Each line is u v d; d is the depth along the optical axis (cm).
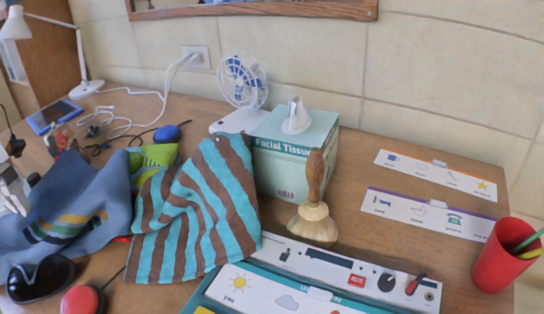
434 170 53.9
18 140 43.0
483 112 51.2
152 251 42.2
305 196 48.2
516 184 54.1
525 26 37.8
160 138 67.0
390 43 54.6
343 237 43.5
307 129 45.8
